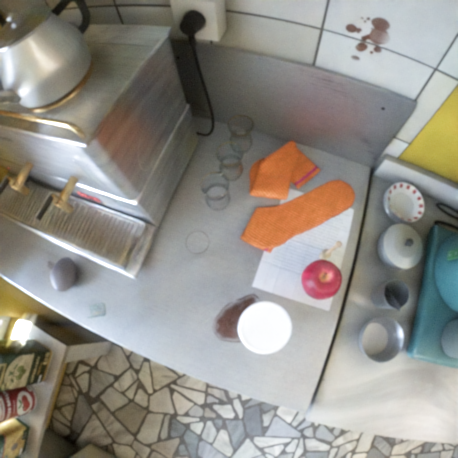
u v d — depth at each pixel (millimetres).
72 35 286
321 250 594
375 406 500
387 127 508
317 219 610
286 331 446
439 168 558
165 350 544
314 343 536
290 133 653
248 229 595
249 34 438
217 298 574
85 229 572
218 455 1173
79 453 1053
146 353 543
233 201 638
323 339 537
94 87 336
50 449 1041
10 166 582
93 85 338
